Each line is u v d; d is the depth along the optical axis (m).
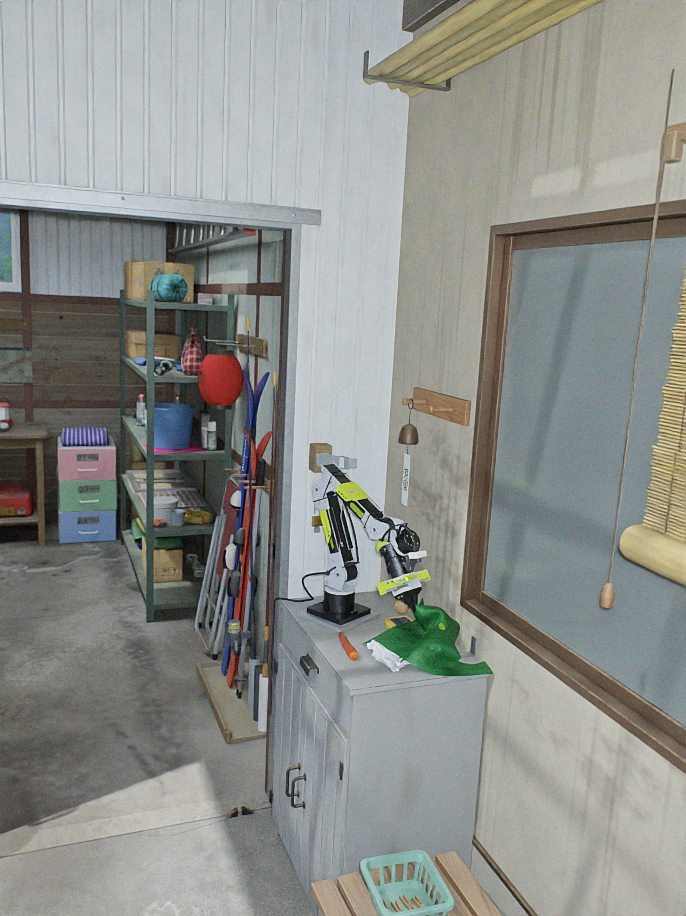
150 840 2.642
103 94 2.206
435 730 2.102
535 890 1.960
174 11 2.239
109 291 6.061
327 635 2.294
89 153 2.233
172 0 2.231
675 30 1.471
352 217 2.529
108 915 2.315
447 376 2.323
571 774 1.815
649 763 1.578
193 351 4.240
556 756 1.867
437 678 2.065
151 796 2.874
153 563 4.336
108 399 6.122
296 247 2.482
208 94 2.303
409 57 2.020
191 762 3.096
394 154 2.537
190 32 2.254
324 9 2.372
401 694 2.041
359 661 2.137
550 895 1.902
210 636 3.986
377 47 2.451
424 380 2.463
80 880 2.447
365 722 2.018
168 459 4.255
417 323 2.499
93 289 6.018
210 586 4.709
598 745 1.723
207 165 2.341
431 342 2.413
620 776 1.659
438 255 2.358
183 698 3.585
